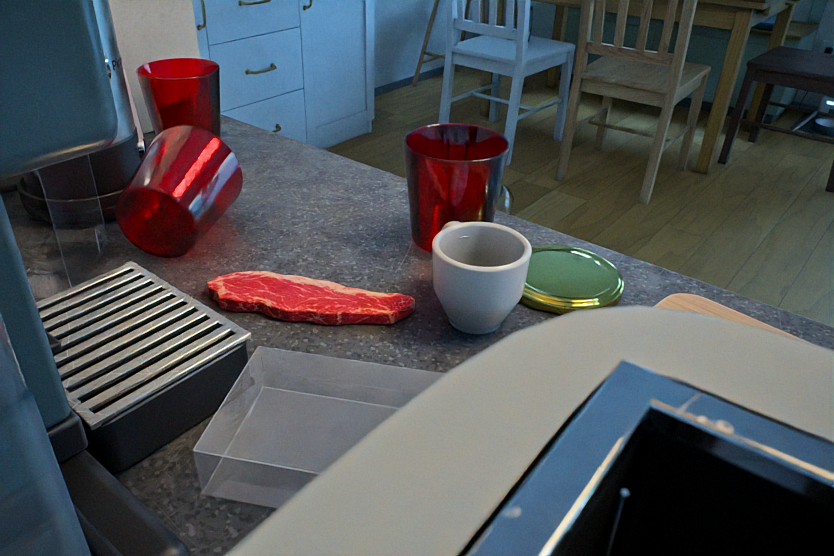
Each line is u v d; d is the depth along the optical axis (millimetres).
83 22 239
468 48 2995
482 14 3601
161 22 704
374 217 573
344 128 3190
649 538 112
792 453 92
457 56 3035
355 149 3181
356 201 599
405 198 606
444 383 105
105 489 286
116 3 661
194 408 351
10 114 230
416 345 423
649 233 2503
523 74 2858
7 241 244
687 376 107
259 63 2673
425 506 85
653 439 102
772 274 2265
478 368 108
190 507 315
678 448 101
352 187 624
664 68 2750
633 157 3144
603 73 2674
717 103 2832
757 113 3265
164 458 341
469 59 2997
